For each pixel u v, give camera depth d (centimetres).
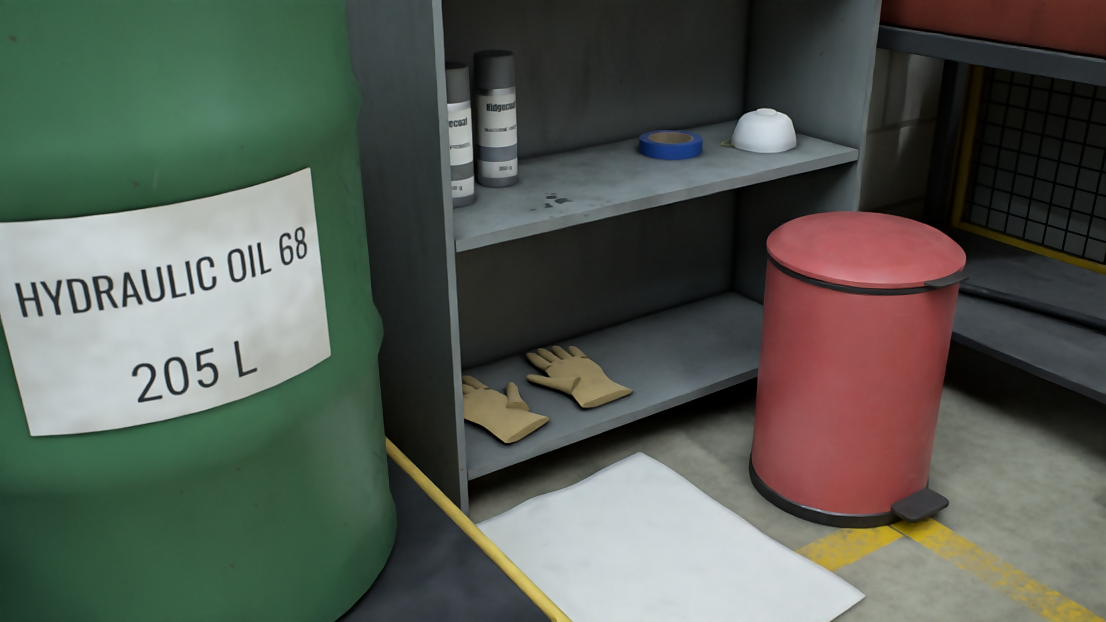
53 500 100.3
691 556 159.1
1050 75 163.7
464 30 168.4
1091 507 170.6
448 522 141.3
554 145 186.1
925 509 162.9
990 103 250.8
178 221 93.5
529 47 176.3
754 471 176.7
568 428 172.0
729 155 183.8
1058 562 157.5
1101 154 230.8
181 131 91.3
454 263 146.1
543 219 152.7
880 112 237.6
